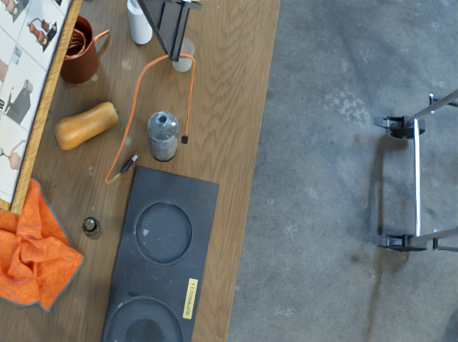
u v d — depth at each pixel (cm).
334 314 186.7
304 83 208.4
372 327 187.3
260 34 111.6
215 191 101.1
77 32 97.0
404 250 186.0
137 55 106.6
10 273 91.4
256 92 108.0
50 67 81.3
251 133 105.6
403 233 198.2
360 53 215.7
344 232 195.1
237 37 110.7
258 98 107.7
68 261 93.7
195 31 109.7
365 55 215.8
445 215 202.6
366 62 215.0
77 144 97.1
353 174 201.4
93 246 95.8
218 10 111.8
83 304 92.8
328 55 213.2
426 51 221.2
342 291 189.3
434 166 207.4
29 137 77.9
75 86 103.1
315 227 194.0
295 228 192.9
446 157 209.3
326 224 194.9
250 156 104.3
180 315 94.3
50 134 99.9
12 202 75.1
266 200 194.1
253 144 105.0
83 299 93.1
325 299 187.7
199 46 108.9
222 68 108.3
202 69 107.7
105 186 98.9
